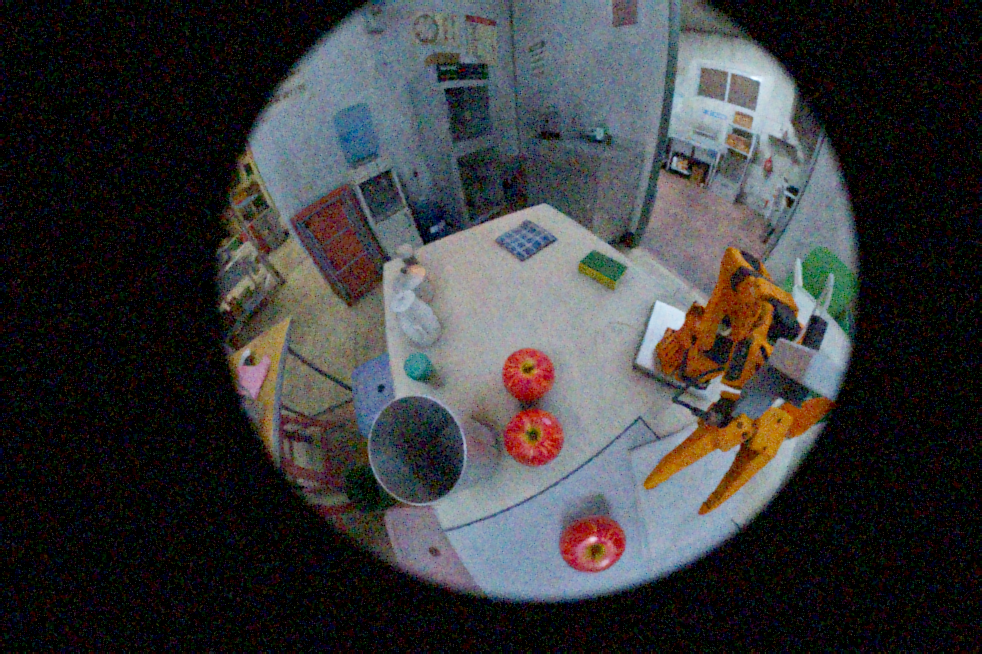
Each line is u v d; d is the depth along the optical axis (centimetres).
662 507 14.7
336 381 55.0
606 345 35.0
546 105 173.5
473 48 127.7
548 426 20.5
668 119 97.5
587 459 22.0
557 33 108.4
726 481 7.1
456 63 96.7
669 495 15.7
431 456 20.6
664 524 12.6
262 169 49.7
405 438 17.1
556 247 55.5
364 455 61.0
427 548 19.8
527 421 21.0
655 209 227.7
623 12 61.3
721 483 7.4
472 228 64.4
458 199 165.5
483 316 40.4
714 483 14.8
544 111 142.2
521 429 20.4
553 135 154.8
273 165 56.2
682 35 180.3
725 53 144.5
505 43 147.1
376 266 142.6
